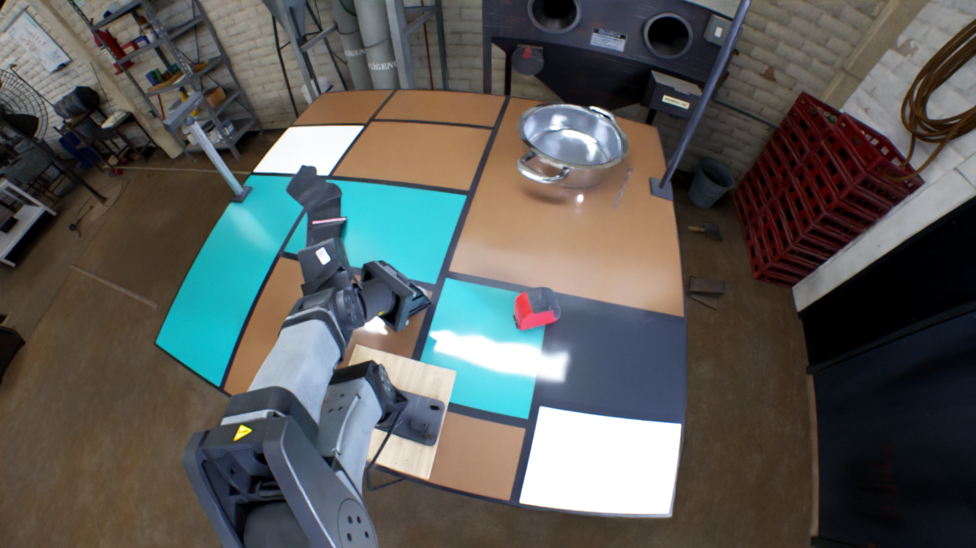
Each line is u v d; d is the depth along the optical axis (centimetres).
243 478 14.6
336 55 173.5
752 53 114.8
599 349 55.5
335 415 28.6
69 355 126.0
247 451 14.8
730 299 157.1
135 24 125.1
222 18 136.4
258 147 227.9
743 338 145.4
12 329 125.2
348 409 29.5
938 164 57.9
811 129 107.5
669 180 76.7
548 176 65.1
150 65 162.0
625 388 51.9
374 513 108.9
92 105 176.0
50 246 187.1
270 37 156.0
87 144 199.8
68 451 93.3
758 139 159.8
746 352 141.4
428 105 91.7
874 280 91.6
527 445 47.8
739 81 133.0
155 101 201.8
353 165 78.6
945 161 54.8
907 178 65.3
